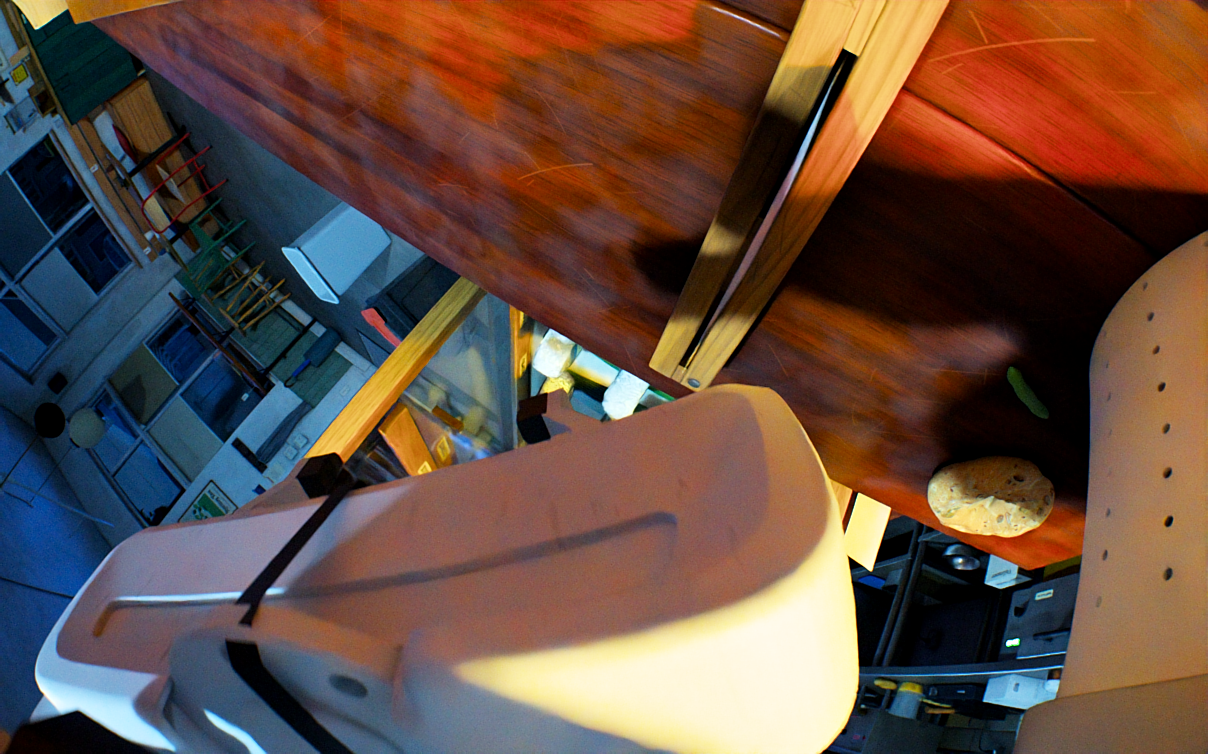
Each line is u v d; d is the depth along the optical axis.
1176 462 0.118
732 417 0.106
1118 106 0.149
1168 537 0.105
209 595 0.083
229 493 4.266
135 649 0.064
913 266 0.248
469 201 0.393
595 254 0.363
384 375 0.454
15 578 1.694
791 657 0.056
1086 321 0.212
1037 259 0.208
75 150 3.582
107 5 0.441
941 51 0.177
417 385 5.024
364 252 2.934
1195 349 0.132
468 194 0.388
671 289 0.350
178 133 4.026
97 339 4.565
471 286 0.526
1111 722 0.075
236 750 0.062
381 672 0.060
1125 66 0.139
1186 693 0.060
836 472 0.409
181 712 0.060
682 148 0.270
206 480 4.266
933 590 2.167
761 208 0.226
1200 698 0.055
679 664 0.053
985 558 2.009
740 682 0.055
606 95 0.269
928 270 0.245
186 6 0.419
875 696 2.011
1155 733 0.060
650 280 0.354
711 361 0.317
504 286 0.454
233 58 0.435
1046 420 0.264
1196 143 0.136
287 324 5.506
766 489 0.076
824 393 0.347
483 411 4.484
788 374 0.352
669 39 0.231
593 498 0.095
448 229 0.436
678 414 0.115
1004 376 0.261
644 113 0.266
